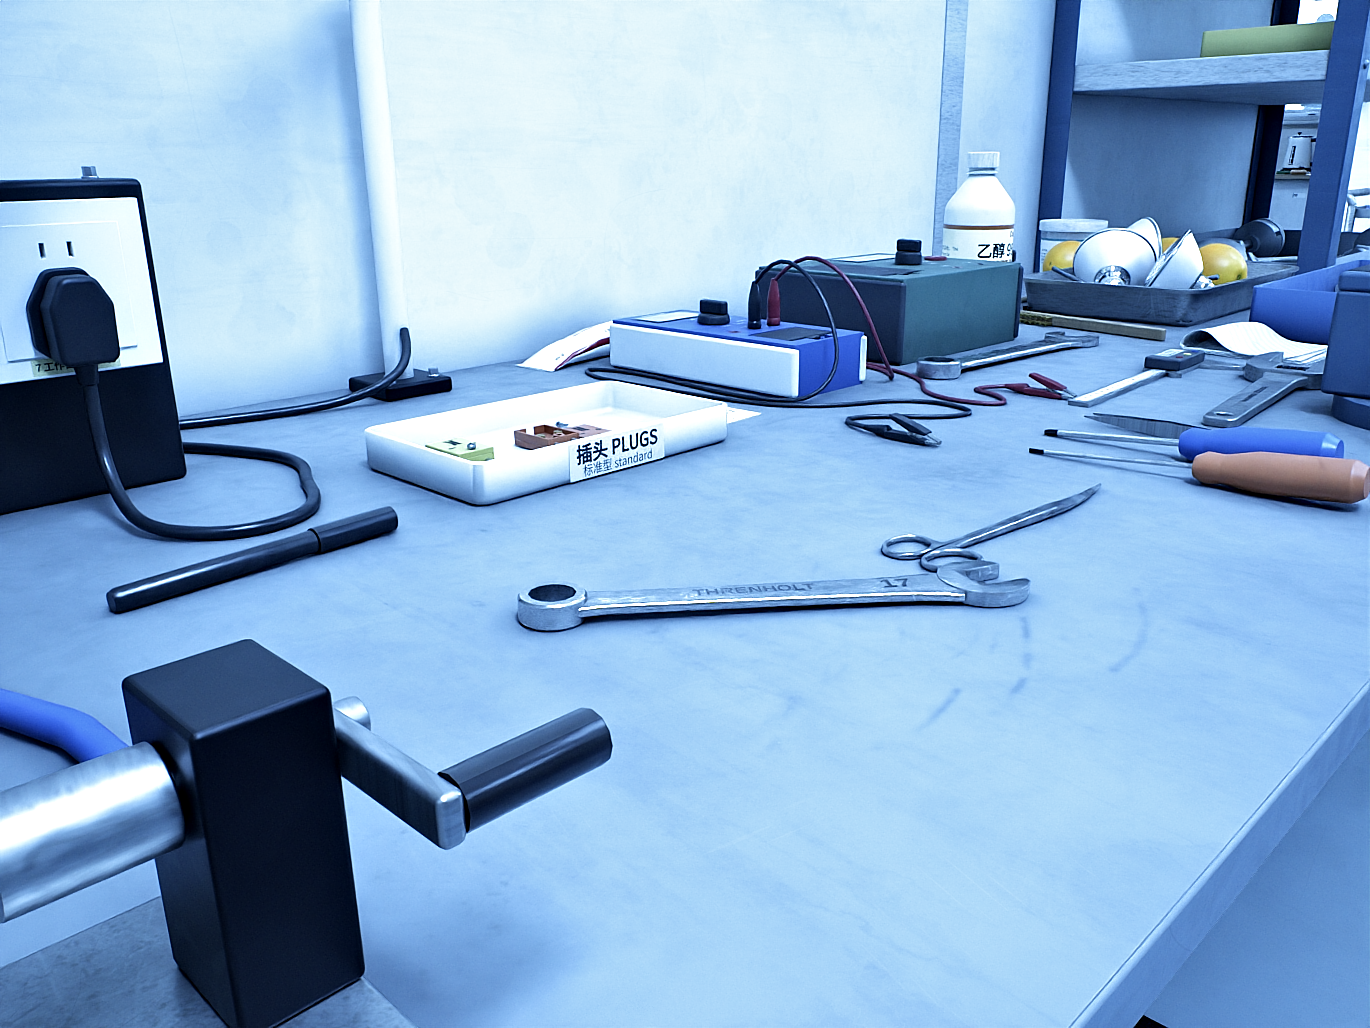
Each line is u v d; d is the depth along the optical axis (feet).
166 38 2.477
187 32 2.505
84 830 0.646
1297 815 1.152
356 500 2.004
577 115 3.326
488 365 3.263
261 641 1.427
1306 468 1.895
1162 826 1.019
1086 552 1.708
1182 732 1.181
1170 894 0.926
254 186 2.685
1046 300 4.115
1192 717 1.212
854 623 1.462
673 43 3.534
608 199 3.480
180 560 1.716
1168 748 1.150
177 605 1.544
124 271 1.885
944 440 2.371
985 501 1.960
